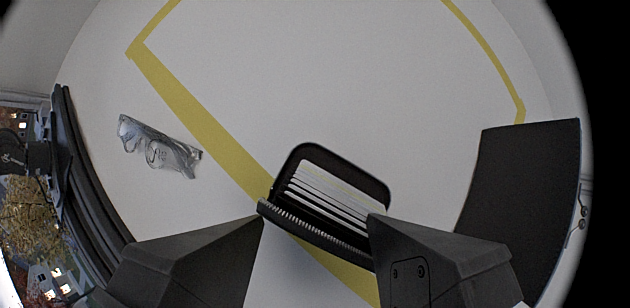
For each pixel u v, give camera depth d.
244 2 0.165
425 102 0.149
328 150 0.157
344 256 0.097
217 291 0.061
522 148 0.071
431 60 0.143
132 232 0.207
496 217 0.092
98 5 0.205
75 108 0.219
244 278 0.090
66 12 0.139
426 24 0.137
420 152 0.154
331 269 0.174
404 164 0.158
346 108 0.162
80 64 0.214
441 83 0.143
